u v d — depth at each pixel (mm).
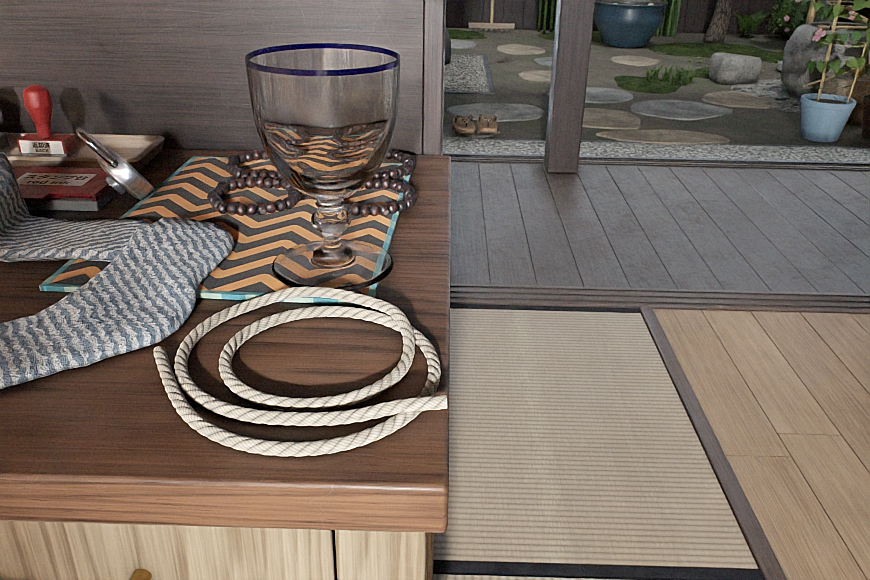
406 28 744
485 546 1309
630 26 5899
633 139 3618
